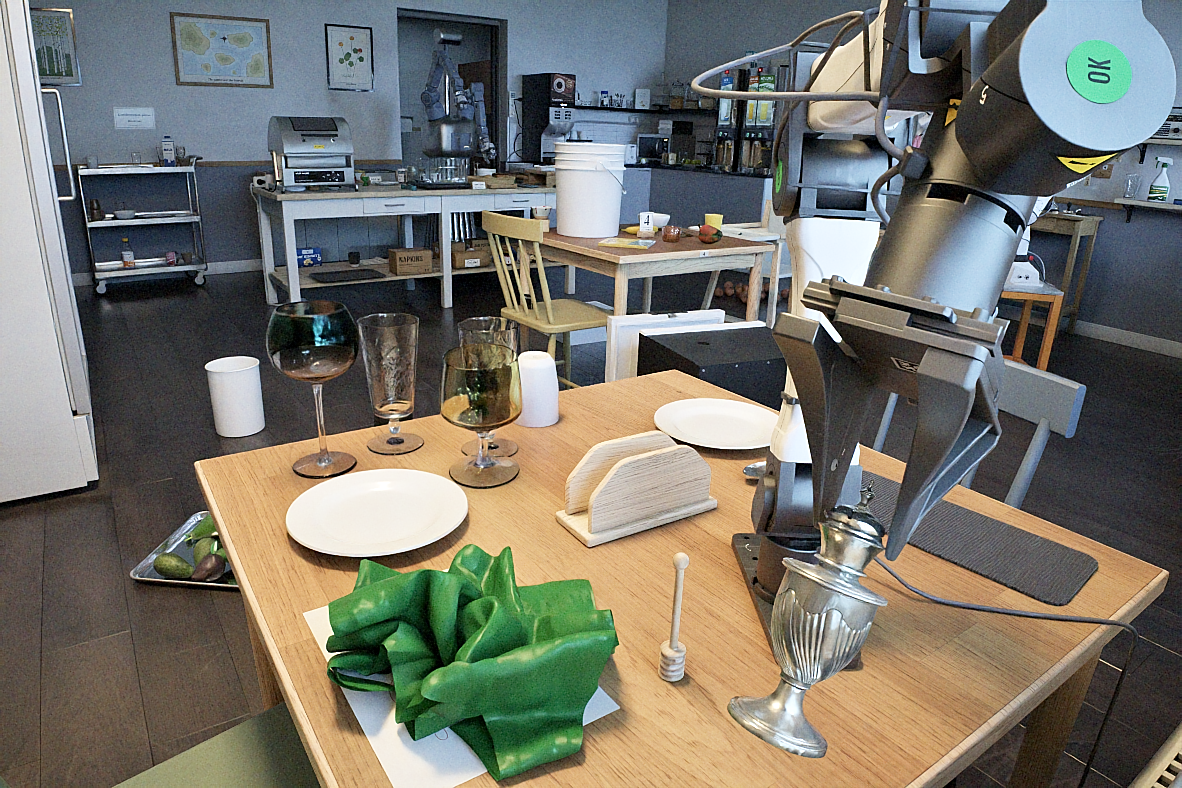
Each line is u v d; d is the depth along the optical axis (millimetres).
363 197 4432
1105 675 1654
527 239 2632
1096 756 1421
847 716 536
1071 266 4580
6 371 2109
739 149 6636
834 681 572
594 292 5631
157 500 2323
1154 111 239
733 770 487
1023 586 695
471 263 5072
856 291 296
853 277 573
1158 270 4442
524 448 985
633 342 2495
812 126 546
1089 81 240
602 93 7323
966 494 891
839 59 495
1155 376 4012
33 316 2111
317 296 5233
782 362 2053
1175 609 1903
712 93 412
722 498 865
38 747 1358
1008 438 3058
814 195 563
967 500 875
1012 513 846
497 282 5892
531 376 1036
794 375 332
